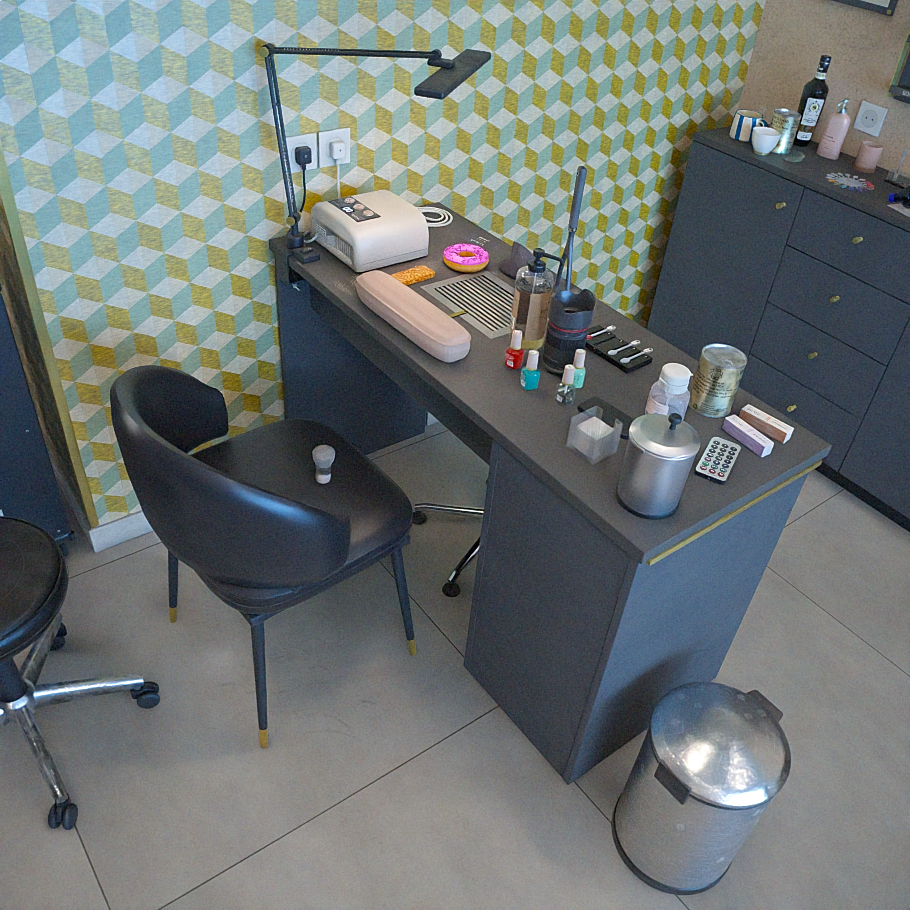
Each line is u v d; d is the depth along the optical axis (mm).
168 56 1599
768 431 1479
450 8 1912
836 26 2399
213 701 1842
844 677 2019
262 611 1522
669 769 1395
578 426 1385
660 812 1462
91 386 1896
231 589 1505
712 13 2438
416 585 2157
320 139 1892
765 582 2254
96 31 1496
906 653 2090
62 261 1697
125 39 1534
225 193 1835
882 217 2146
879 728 1908
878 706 1957
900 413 2294
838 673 2027
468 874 1585
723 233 2576
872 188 2265
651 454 1212
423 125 2051
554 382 1566
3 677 1595
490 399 1507
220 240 1892
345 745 1783
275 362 2184
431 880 1571
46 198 1608
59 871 1524
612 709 1580
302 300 2087
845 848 1672
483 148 2206
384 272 1863
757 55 2636
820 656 2065
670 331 2892
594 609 1403
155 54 1582
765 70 2632
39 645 1784
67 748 1722
